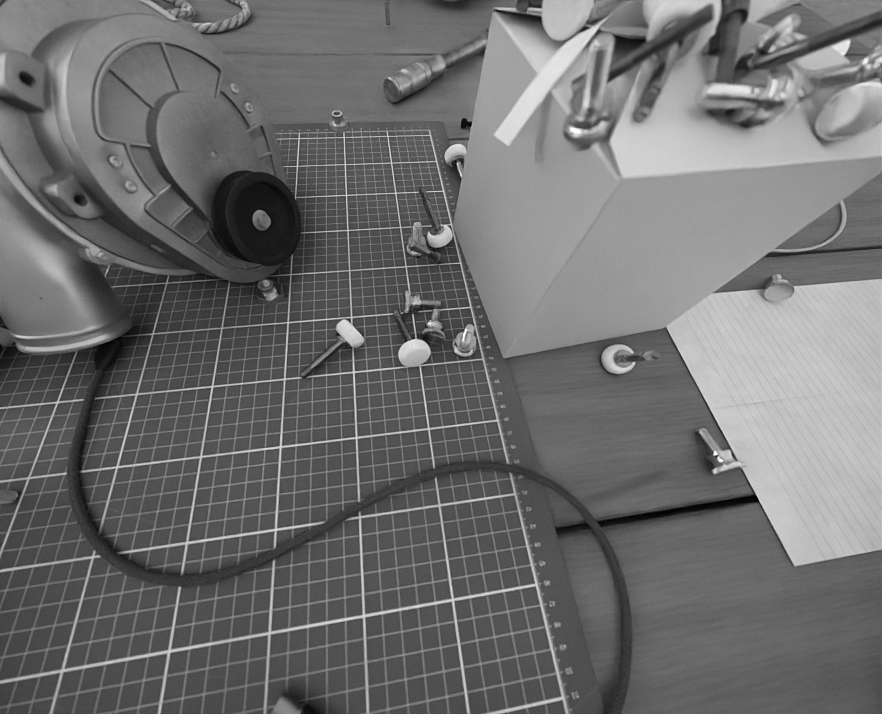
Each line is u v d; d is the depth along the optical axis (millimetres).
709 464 232
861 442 244
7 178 160
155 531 193
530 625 182
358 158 358
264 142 232
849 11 3102
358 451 219
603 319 234
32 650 167
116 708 159
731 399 254
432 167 358
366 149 366
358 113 404
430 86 442
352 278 284
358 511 199
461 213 289
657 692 176
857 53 567
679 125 130
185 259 214
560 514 212
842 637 191
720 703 175
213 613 177
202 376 237
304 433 223
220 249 223
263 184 223
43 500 197
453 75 459
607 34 107
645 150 124
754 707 175
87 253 194
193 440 217
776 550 210
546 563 196
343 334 235
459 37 513
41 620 172
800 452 238
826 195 161
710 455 224
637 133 126
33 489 199
